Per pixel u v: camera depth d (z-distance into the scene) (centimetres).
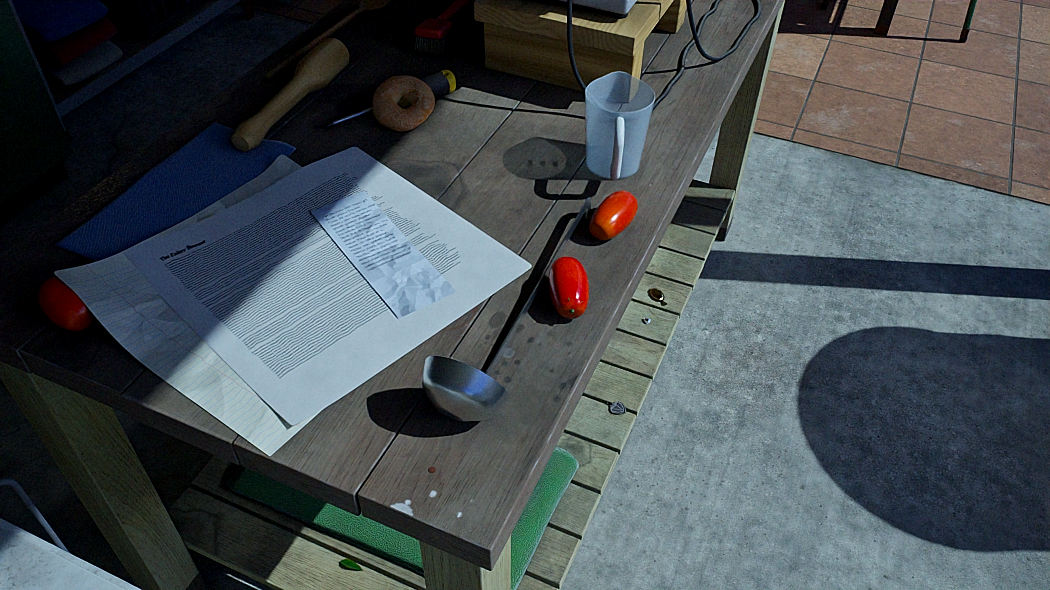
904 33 303.2
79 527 159.3
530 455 81.8
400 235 104.2
